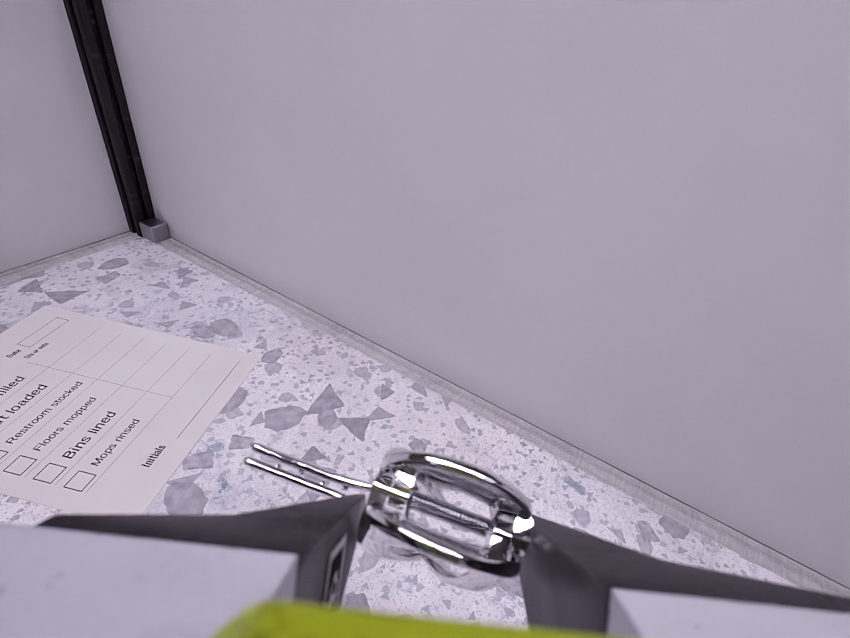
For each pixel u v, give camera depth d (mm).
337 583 84
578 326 420
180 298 599
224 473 409
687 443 418
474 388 527
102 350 507
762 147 292
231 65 489
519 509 92
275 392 493
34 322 527
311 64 437
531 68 340
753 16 266
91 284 597
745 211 312
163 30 517
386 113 420
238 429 449
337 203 503
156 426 438
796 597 61
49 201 609
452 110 386
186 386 482
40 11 525
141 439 425
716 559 407
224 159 566
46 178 596
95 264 633
